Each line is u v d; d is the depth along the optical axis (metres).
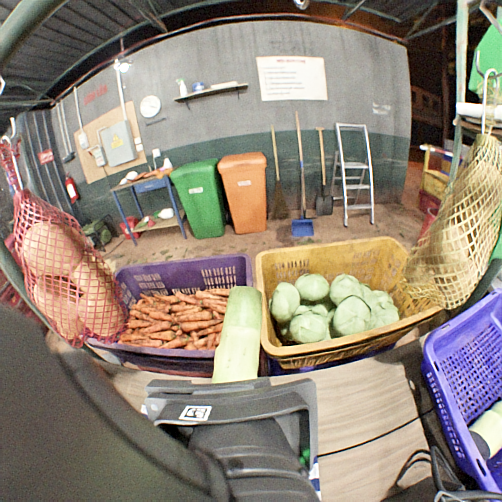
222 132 2.016
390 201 2.489
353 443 0.148
